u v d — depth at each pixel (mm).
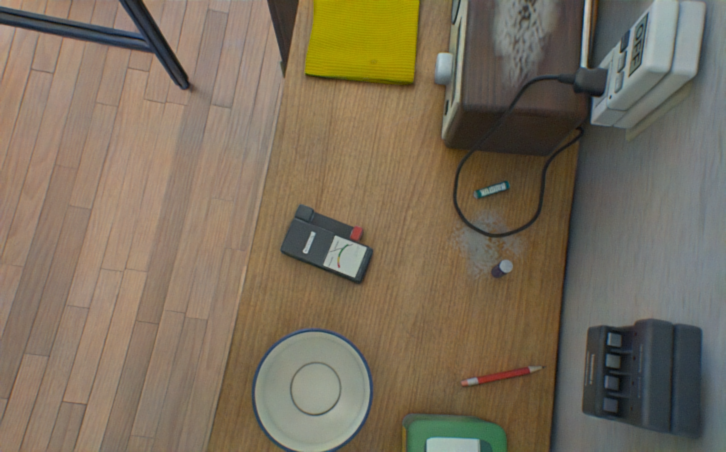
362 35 814
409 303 753
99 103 1687
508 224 773
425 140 793
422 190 780
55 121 1673
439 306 753
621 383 516
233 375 734
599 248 682
